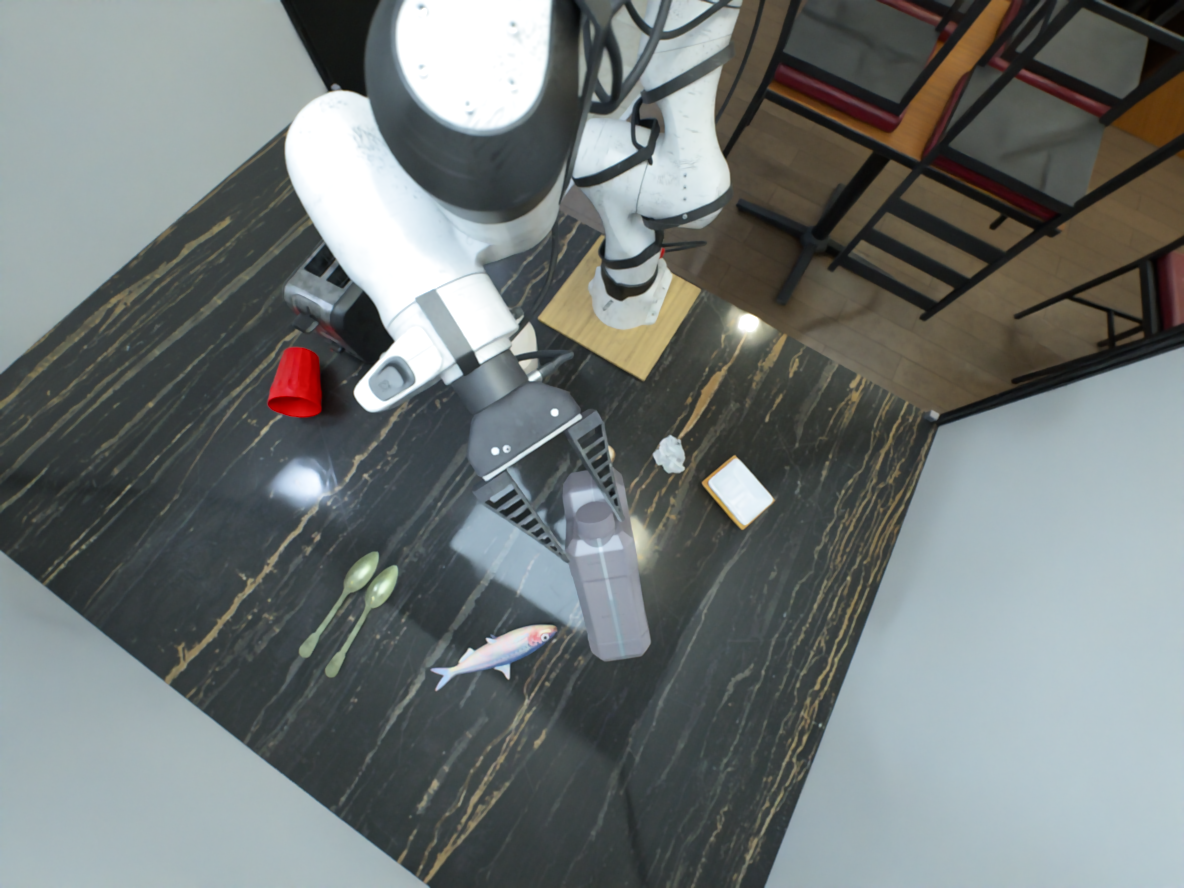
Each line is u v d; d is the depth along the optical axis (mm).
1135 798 361
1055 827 397
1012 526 613
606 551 352
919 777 536
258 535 756
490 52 159
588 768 685
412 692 701
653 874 650
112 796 494
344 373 852
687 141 516
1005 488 660
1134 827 352
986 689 522
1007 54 1114
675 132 509
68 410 799
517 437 309
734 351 918
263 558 746
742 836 670
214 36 823
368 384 262
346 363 858
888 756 590
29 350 827
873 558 809
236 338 860
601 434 345
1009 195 1016
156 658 692
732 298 1792
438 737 685
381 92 170
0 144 668
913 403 1702
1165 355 545
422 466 808
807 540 811
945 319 1827
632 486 821
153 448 788
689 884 649
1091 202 926
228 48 851
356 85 1923
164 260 901
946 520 734
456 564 762
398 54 159
